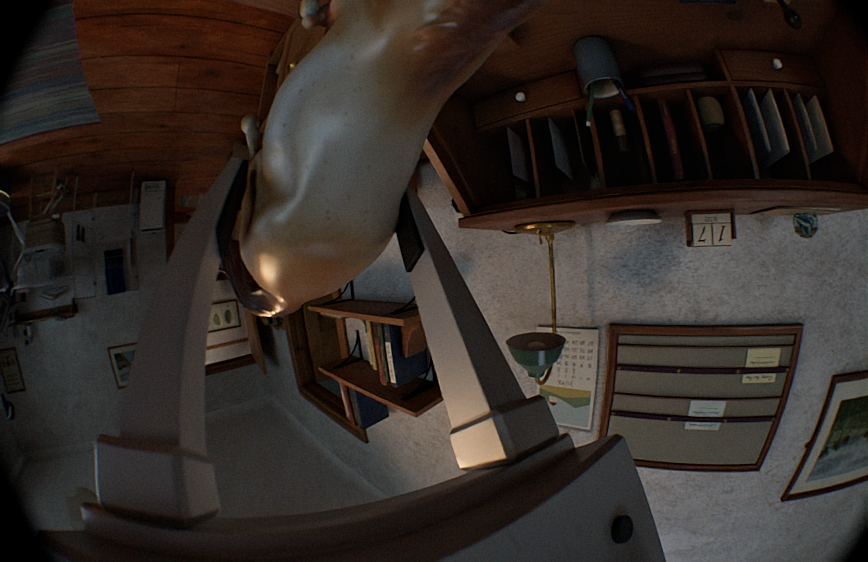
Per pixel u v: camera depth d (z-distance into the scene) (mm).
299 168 58
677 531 437
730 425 384
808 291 257
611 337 584
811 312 250
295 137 55
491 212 496
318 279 79
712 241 336
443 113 459
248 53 823
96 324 1204
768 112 199
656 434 515
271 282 76
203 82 861
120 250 1439
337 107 55
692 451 446
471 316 70
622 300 578
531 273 721
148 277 1757
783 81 137
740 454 349
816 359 230
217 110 1159
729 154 313
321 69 50
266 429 2196
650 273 530
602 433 607
